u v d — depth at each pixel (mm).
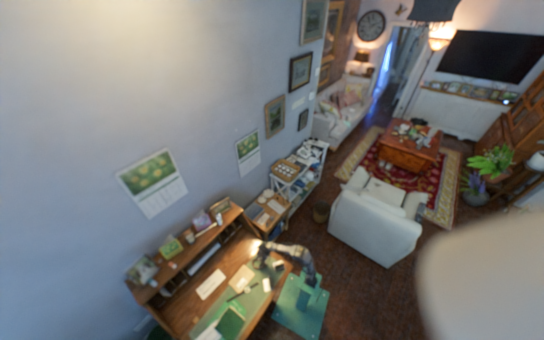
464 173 3546
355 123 4324
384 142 3461
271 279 1572
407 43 6204
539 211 268
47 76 713
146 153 1113
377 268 2343
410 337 1879
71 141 838
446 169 3613
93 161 930
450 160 3802
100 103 862
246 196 2198
